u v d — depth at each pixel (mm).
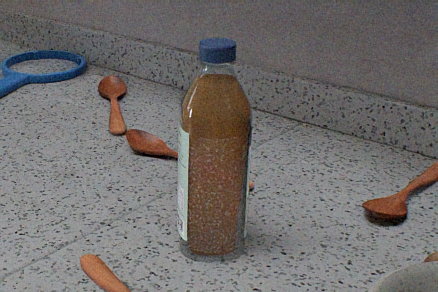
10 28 1504
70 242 841
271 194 929
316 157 1019
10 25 1502
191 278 772
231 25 1182
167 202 916
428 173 955
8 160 1030
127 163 1014
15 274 784
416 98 1021
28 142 1082
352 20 1047
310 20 1090
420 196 917
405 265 785
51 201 924
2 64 1350
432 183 946
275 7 1121
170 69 1264
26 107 1203
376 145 1050
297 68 1128
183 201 781
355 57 1061
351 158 1015
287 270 781
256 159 1017
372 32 1034
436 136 997
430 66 995
